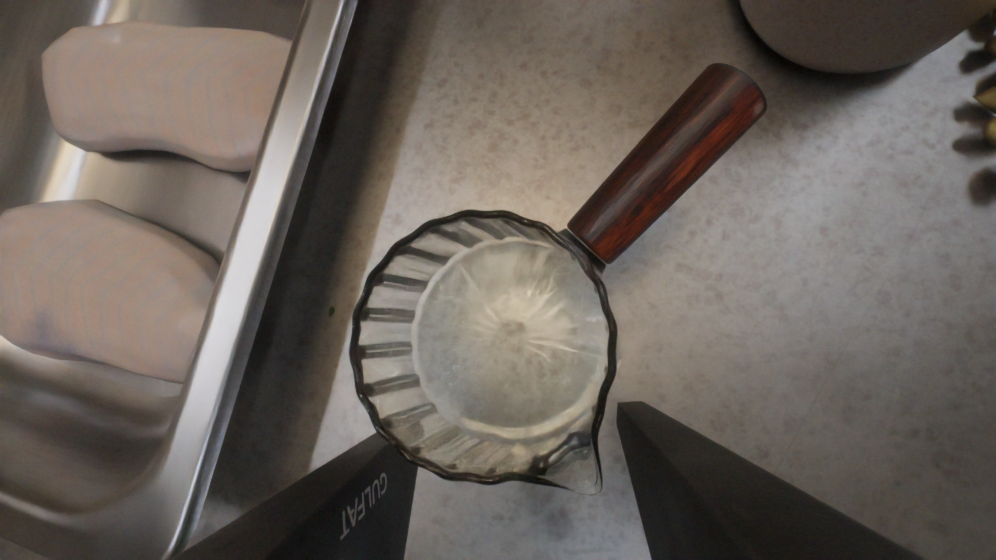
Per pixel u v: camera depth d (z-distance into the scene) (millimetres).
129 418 163
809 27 128
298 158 130
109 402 167
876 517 129
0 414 156
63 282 156
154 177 180
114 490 127
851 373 135
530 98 162
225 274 126
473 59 167
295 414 159
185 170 178
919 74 143
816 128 146
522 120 161
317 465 155
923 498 128
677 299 145
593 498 141
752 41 153
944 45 143
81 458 144
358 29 177
